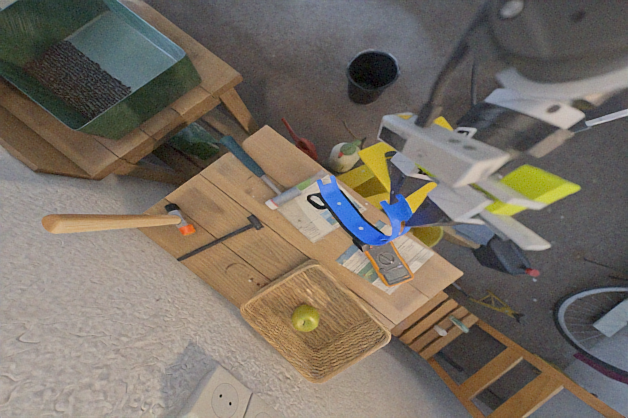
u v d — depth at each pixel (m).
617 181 1.484
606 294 1.445
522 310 1.439
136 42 0.630
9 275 0.294
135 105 0.549
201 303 0.490
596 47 0.063
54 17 0.582
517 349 0.864
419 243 0.567
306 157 0.577
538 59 0.073
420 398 0.825
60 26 0.602
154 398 0.282
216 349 0.410
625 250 1.460
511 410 0.727
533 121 0.125
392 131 0.154
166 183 1.034
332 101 1.508
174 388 0.307
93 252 0.416
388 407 0.626
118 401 0.256
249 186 0.573
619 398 1.182
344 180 1.468
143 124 0.621
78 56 0.627
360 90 1.295
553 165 1.489
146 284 0.434
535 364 0.790
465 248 1.459
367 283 0.561
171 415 0.278
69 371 0.251
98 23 0.632
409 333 1.051
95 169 0.615
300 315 0.493
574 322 1.436
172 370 0.326
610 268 1.330
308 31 1.534
